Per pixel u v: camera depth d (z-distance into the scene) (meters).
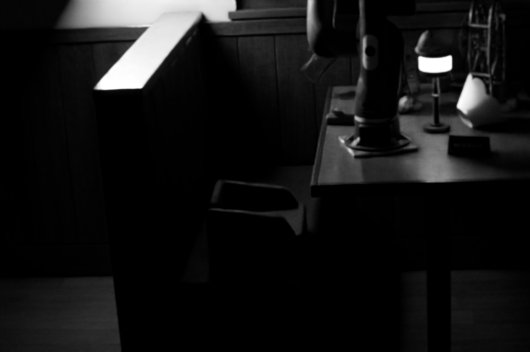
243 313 3.587
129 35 4.511
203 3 4.459
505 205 4.575
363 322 4.281
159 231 3.531
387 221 4.644
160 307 3.578
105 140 3.431
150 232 3.505
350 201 4.634
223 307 3.558
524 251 4.623
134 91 3.377
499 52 4.394
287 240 3.635
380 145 3.678
